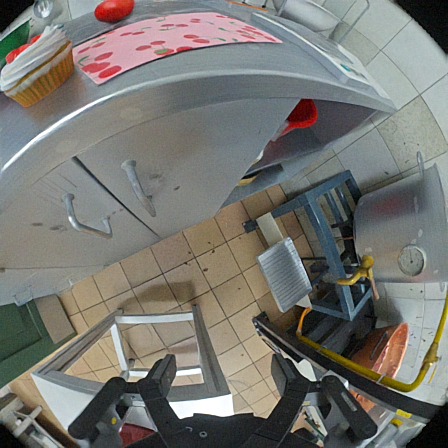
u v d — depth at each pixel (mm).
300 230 1077
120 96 69
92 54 69
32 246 167
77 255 332
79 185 143
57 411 112
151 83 73
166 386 83
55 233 188
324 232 471
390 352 434
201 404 201
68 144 75
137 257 865
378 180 470
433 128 151
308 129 621
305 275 639
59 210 153
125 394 61
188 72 78
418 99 150
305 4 112
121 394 58
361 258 371
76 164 116
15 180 60
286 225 1062
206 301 892
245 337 891
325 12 110
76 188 143
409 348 358
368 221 346
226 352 854
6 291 200
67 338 586
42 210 129
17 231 117
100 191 178
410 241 214
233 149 254
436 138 157
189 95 95
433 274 155
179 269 897
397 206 255
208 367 310
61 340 533
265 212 1048
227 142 224
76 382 181
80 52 68
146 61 73
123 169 163
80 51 68
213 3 153
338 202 723
